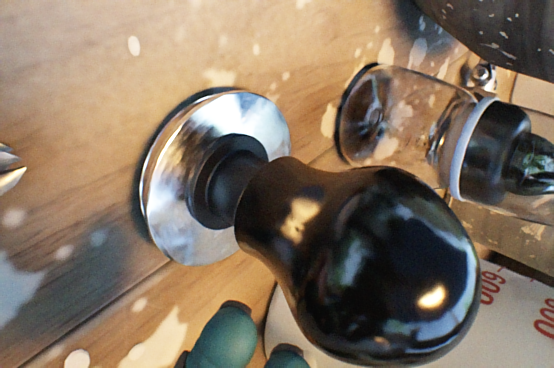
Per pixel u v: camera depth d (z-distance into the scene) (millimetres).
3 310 114
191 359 87
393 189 98
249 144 147
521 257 333
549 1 149
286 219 108
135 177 135
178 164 130
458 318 90
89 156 122
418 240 91
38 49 104
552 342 150
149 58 127
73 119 115
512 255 339
